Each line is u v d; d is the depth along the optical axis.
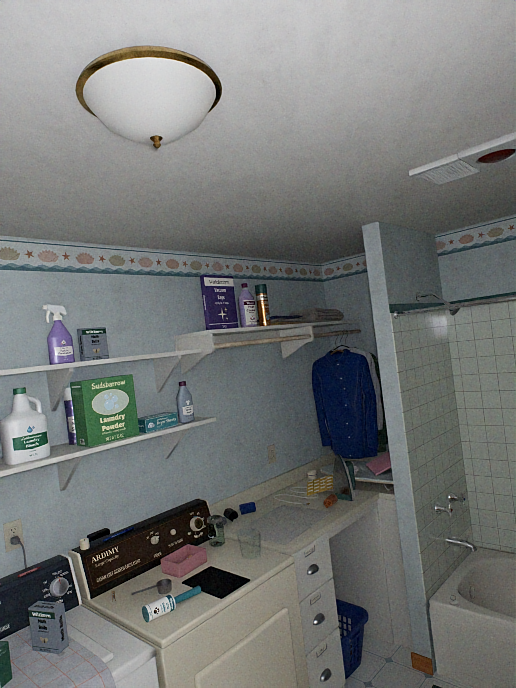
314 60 1.028
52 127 1.178
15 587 1.760
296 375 3.385
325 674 2.284
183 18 0.853
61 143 1.266
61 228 2.018
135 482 2.372
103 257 2.359
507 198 2.410
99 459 2.245
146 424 2.148
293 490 3.075
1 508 1.920
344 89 1.163
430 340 2.894
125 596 1.908
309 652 2.240
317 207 2.163
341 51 1.007
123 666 1.472
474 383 3.017
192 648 1.661
